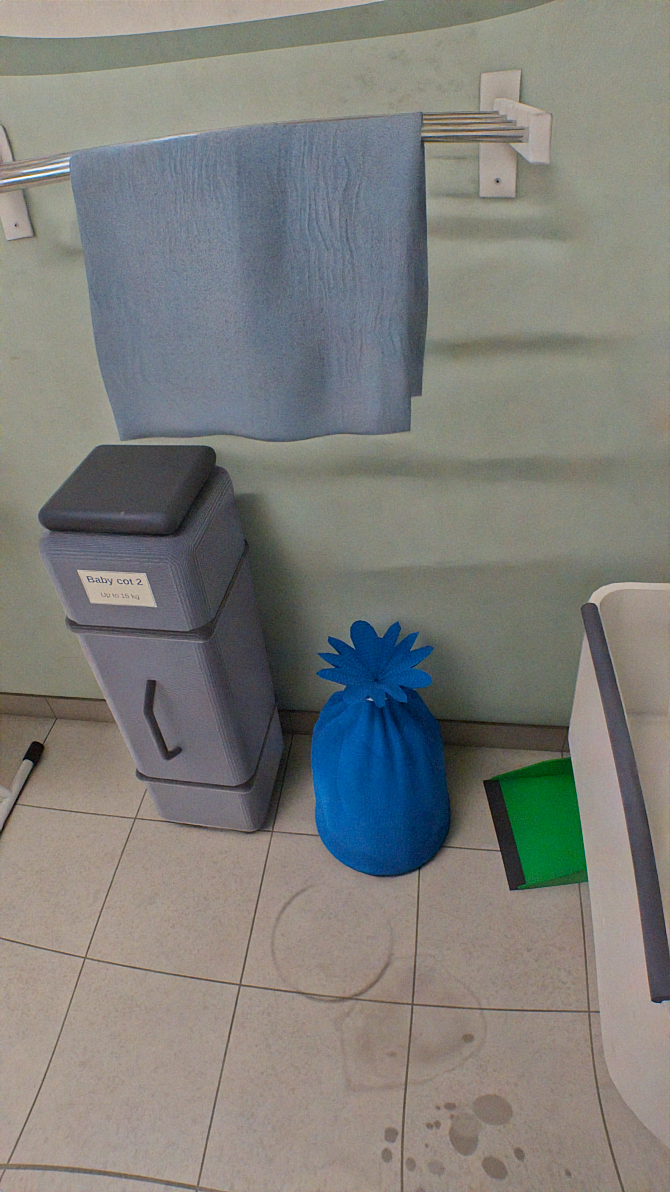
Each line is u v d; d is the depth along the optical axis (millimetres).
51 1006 1071
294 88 696
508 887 1190
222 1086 963
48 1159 915
